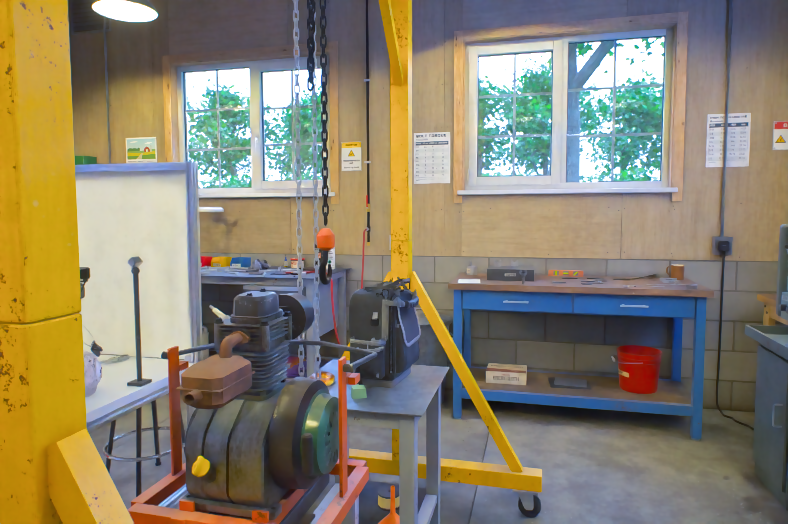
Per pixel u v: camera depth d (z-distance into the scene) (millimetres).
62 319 667
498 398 3516
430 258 4167
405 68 2404
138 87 4683
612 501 2568
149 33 4620
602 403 3362
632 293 3244
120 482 2767
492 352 4103
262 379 1151
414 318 2119
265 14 4354
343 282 4256
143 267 2378
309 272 3859
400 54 2405
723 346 3718
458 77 4009
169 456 3061
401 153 2434
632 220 3801
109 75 4744
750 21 3545
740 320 3681
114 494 675
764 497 2598
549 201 3927
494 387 3603
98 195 2401
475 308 3513
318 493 1308
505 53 3999
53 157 651
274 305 1195
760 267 3630
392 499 1952
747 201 3621
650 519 2416
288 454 1078
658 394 3453
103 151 4813
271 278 3737
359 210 4278
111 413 1844
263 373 1162
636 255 3810
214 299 4647
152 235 2345
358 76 4205
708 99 3635
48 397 649
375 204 4243
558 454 3068
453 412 3591
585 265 3898
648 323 3822
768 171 3580
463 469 2467
